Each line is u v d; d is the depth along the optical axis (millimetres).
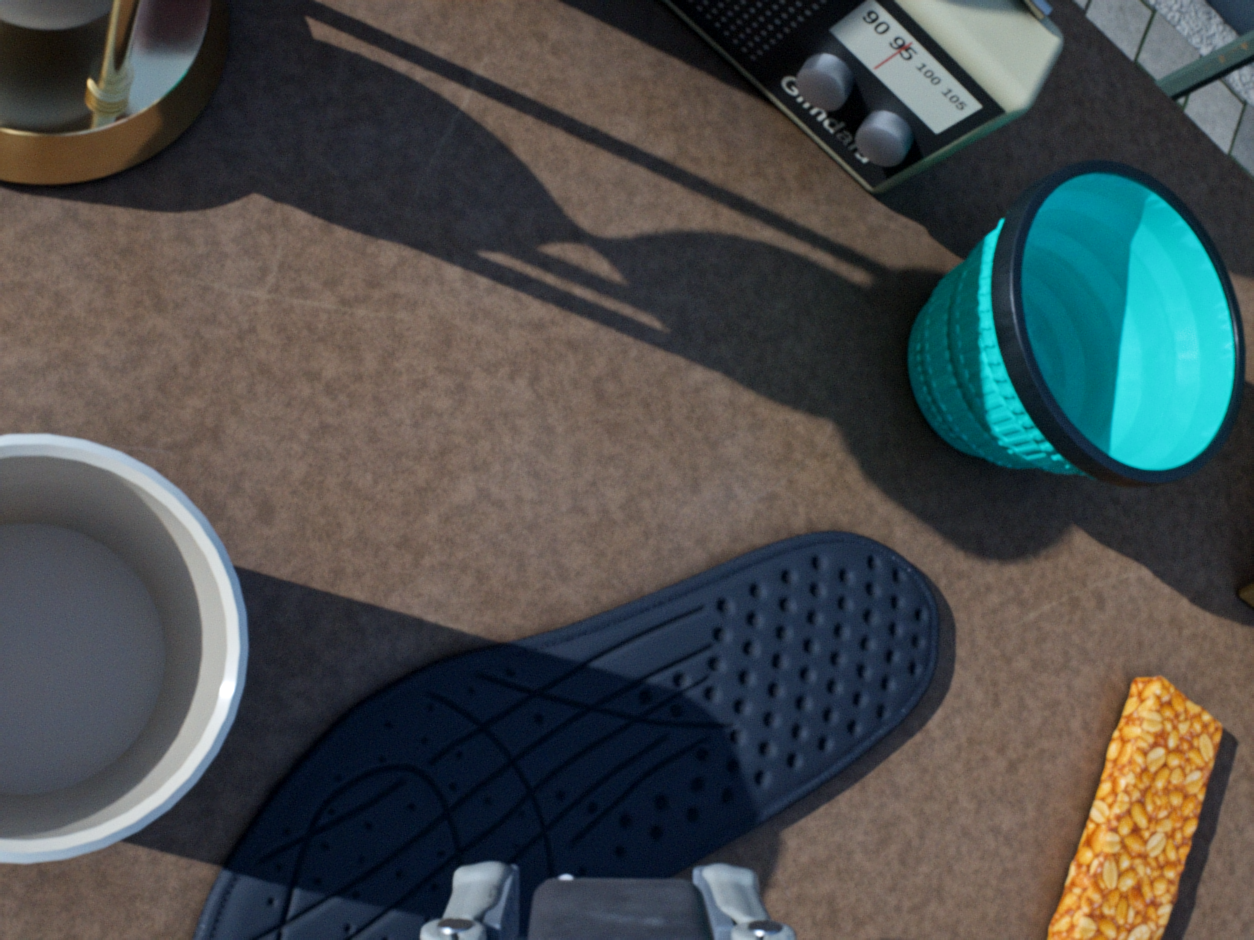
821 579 417
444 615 370
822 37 410
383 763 349
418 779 352
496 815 359
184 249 354
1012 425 408
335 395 367
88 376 338
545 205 406
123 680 323
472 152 398
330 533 359
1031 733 457
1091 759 468
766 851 403
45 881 313
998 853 442
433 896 348
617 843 373
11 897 309
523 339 395
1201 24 1755
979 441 435
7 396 328
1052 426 383
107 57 314
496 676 367
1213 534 517
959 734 443
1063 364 475
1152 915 450
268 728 343
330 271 372
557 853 365
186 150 359
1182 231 427
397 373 376
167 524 261
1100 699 474
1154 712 466
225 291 358
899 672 425
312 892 334
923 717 437
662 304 419
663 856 380
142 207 351
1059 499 481
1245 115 1766
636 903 162
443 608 370
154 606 330
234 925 324
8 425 327
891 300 461
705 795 387
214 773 335
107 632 324
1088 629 477
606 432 402
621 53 428
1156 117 545
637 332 413
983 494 465
